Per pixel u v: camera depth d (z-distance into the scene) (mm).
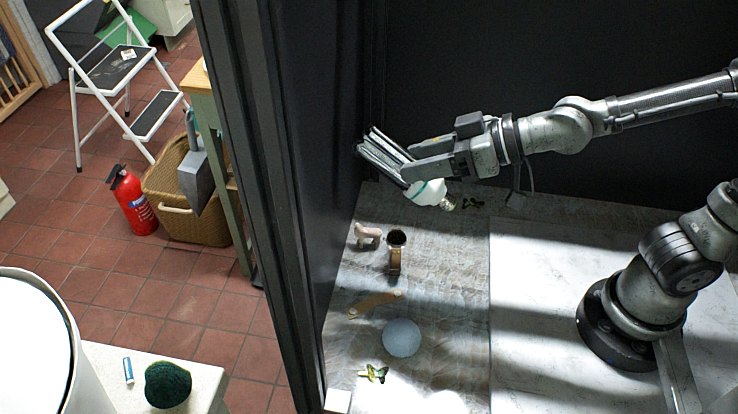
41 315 462
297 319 554
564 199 1124
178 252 1973
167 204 1815
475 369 840
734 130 929
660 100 558
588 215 1090
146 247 1987
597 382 808
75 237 2021
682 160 1000
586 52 874
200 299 1820
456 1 851
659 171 1031
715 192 645
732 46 817
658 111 555
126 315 1773
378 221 1073
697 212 676
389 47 939
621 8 807
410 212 1092
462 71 948
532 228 1040
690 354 843
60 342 444
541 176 1101
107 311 1781
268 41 307
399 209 1098
